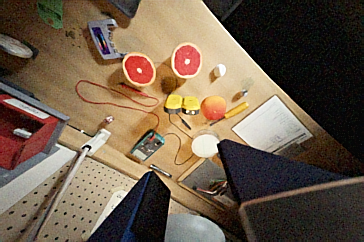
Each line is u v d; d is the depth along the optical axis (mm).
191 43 445
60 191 370
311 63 1331
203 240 216
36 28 487
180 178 769
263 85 544
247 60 506
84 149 538
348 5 1166
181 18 456
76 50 508
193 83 545
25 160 480
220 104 535
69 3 454
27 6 465
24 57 478
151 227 57
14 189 446
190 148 693
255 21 1193
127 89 563
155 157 724
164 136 663
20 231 388
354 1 1158
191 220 224
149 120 625
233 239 687
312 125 618
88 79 550
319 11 1174
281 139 649
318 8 1167
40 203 436
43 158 522
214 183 754
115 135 666
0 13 477
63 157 571
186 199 773
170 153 710
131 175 667
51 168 526
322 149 672
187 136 660
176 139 670
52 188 471
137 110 604
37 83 565
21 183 461
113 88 563
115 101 588
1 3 466
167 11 450
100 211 501
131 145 691
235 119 613
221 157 55
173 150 701
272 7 1157
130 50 500
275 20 1192
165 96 572
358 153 1716
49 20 475
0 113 457
